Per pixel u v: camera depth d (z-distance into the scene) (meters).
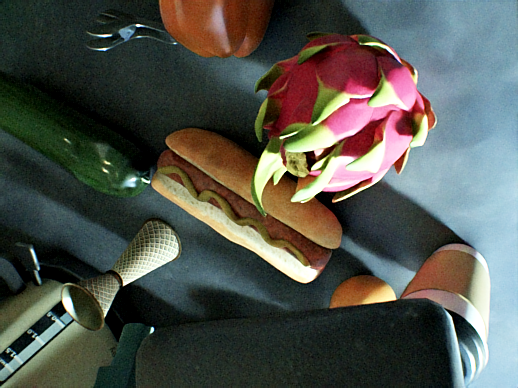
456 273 0.348
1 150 0.583
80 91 0.494
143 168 0.457
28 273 0.617
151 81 0.454
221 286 0.517
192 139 0.416
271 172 0.287
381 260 0.430
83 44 0.469
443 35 0.340
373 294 0.401
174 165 0.418
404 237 0.412
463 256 0.370
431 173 0.382
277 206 0.400
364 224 0.423
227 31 0.333
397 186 0.398
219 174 0.407
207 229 0.495
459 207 0.383
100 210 0.548
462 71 0.344
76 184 0.548
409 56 0.355
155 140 0.478
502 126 0.347
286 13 0.379
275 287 0.488
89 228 0.568
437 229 0.398
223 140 0.421
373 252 0.430
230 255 0.496
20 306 0.537
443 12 0.333
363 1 0.353
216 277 0.515
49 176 0.563
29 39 0.496
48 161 0.554
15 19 0.494
